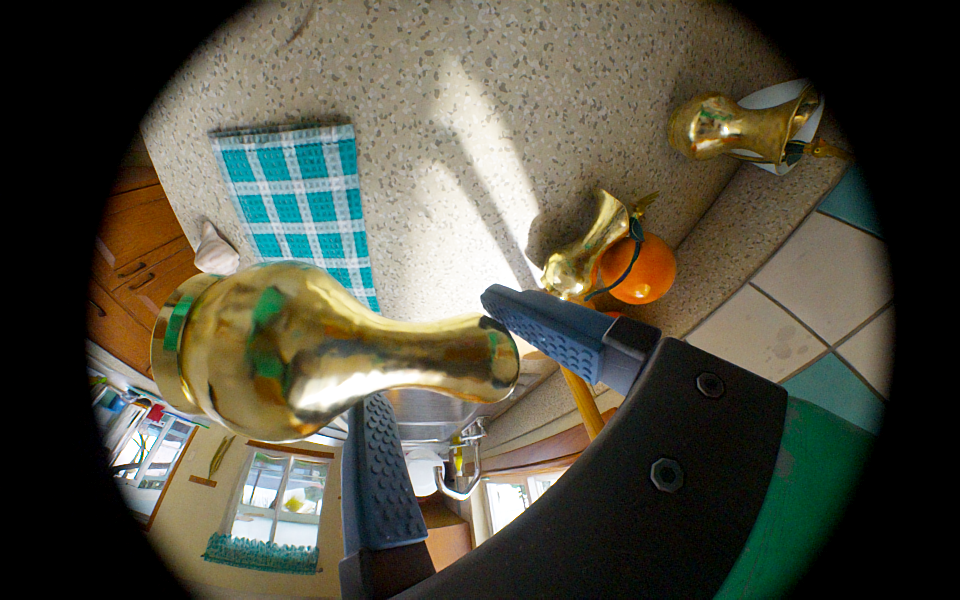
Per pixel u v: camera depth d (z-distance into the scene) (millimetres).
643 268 129
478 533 662
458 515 895
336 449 1728
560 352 52
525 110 88
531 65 65
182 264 331
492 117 90
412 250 156
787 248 78
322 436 832
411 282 181
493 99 81
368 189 110
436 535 641
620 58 57
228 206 75
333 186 97
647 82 66
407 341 59
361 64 51
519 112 89
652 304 223
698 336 168
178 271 318
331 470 1542
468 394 74
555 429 390
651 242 125
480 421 554
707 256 152
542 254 182
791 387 71
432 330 68
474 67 65
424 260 166
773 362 90
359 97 65
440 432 883
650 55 51
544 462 363
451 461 1177
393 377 54
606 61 60
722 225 132
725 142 59
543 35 51
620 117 89
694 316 167
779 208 74
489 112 87
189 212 59
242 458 1071
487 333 74
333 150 78
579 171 123
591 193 137
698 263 163
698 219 158
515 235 163
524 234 163
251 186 72
